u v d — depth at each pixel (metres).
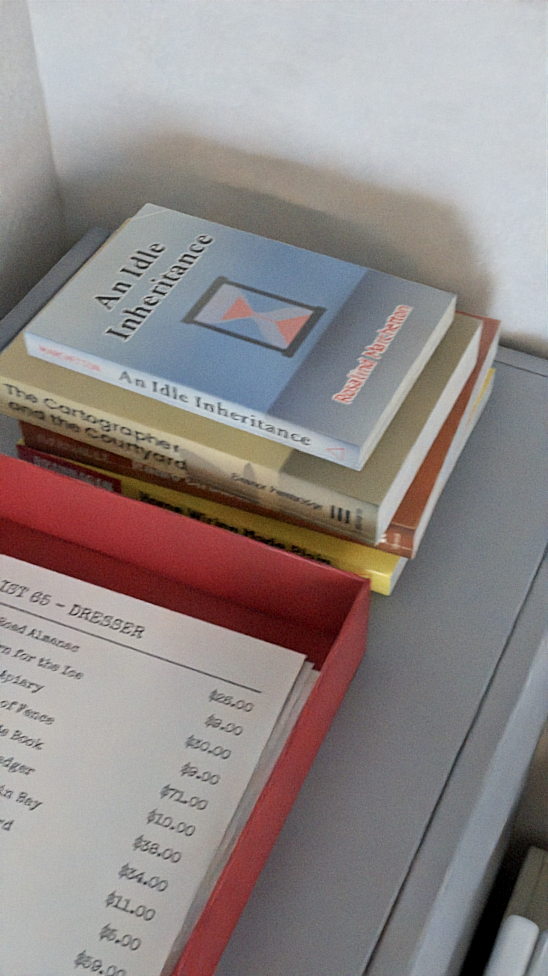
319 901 0.523
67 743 0.564
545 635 0.615
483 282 0.759
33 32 0.783
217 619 0.619
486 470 0.691
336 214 0.775
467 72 0.664
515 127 0.674
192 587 0.632
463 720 0.582
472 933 1.091
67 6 0.756
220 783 0.549
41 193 0.853
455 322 0.666
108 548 0.640
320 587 0.583
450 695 0.591
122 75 0.775
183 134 0.786
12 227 0.834
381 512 0.586
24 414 0.656
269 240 0.689
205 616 0.620
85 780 0.551
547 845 1.213
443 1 0.642
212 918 0.469
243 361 0.621
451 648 0.610
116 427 0.627
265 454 0.601
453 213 0.733
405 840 0.541
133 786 0.549
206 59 0.737
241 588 0.613
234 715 0.573
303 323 0.640
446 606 0.627
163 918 0.508
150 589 0.632
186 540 0.603
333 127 0.729
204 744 0.563
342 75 0.701
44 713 0.575
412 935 0.512
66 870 0.522
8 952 0.499
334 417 0.593
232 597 0.623
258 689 0.583
